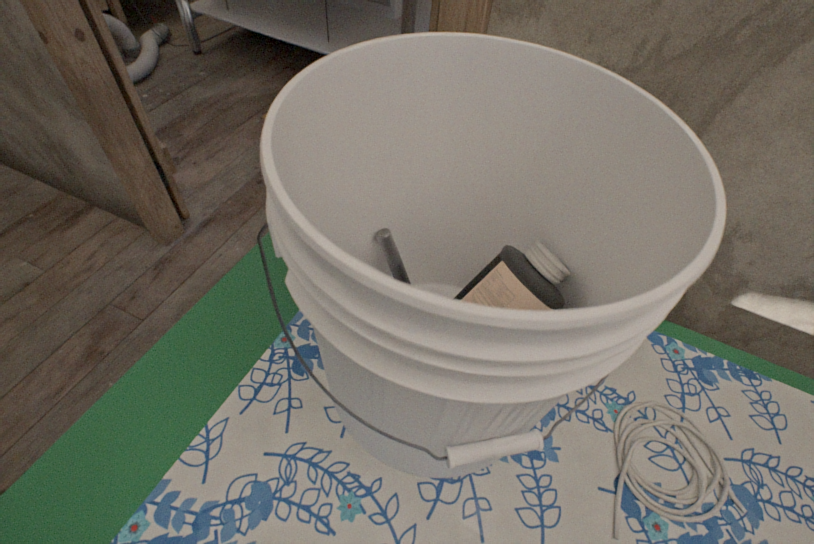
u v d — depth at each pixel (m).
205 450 0.488
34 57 1.195
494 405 0.306
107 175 1.497
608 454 0.524
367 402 0.366
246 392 0.533
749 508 0.499
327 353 0.367
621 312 0.213
